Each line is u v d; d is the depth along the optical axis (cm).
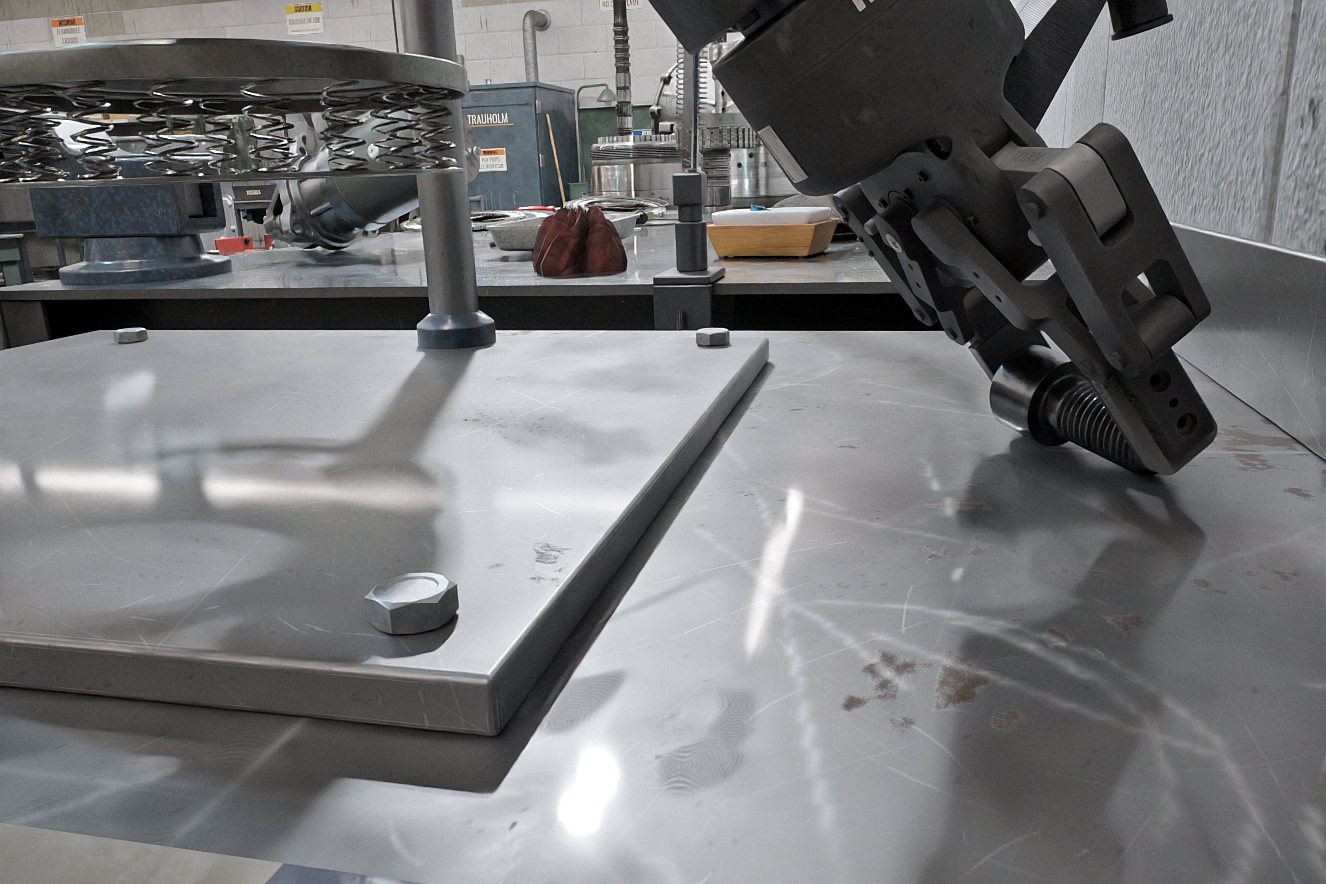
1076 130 89.2
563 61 801.0
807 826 14.6
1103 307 23.8
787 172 28.2
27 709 18.7
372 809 15.3
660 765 16.2
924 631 20.5
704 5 25.0
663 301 84.4
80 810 15.6
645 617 21.6
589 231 97.7
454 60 47.3
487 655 17.6
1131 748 16.2
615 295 95.3
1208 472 29.9
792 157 27.2
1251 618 20.5
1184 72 54.0
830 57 24.6
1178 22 55.6
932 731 16.9
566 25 792.7
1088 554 24.1
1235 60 45.6
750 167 228.8
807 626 20.9
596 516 24.5
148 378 44.6
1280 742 16.2
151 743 17.4
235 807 15.5
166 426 35.4
